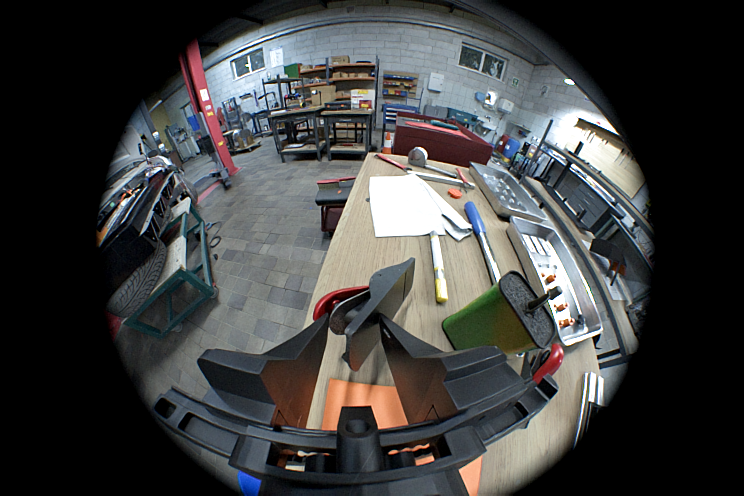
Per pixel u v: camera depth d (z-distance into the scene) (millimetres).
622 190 761
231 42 1520
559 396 111
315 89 1827
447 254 283
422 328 202
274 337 836
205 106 1199
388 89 3193
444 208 340
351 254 273
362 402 140
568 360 144
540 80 1669
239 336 797
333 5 1321
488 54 1933
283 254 1224
